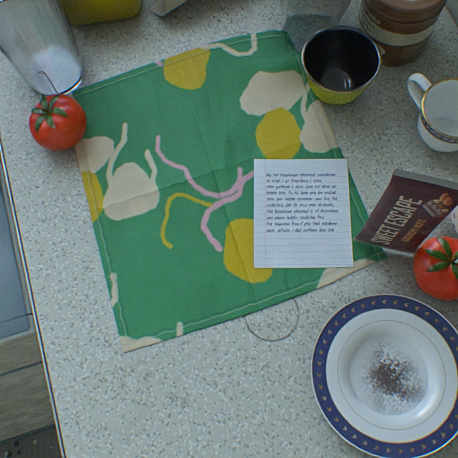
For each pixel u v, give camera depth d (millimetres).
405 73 655
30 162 634
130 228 602
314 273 580
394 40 617
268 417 536
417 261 551
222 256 588
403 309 548
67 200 617
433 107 619
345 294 572
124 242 597
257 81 652
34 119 606
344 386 529
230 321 567
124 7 669
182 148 631
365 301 550
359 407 523
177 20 690
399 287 573
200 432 534
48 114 602
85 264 592
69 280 587
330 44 626
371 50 608
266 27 682
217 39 679
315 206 603
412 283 574
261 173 617
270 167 619
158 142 634
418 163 617
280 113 642
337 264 581
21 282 672
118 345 563
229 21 687
